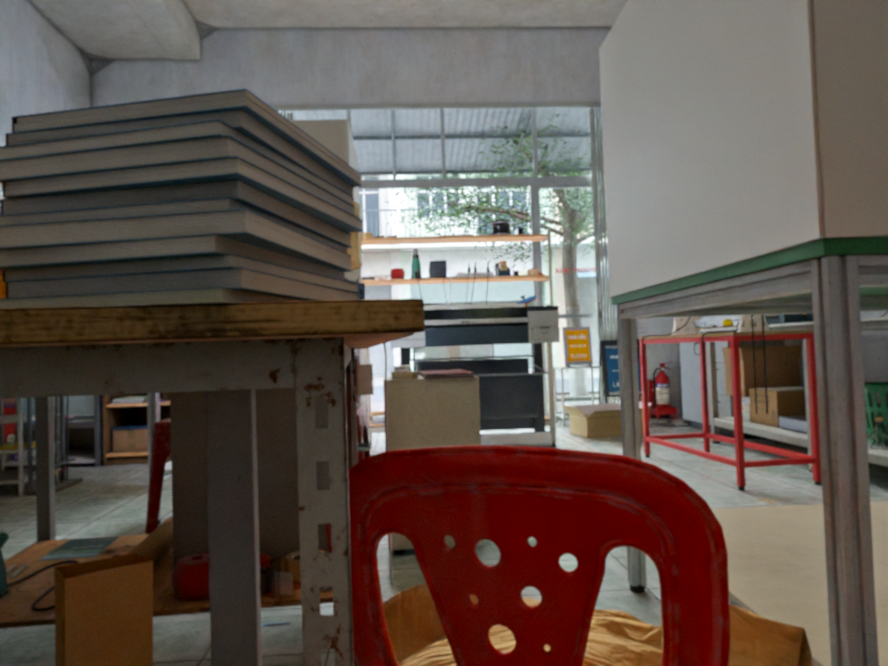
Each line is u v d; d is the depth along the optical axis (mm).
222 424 600
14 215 388
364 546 590
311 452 421
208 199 365
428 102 6510
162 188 375
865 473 968
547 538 529
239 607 597
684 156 1446
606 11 6332
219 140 357
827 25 972
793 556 1532
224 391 602
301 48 6452
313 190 462
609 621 819
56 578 1339
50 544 2078
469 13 6283
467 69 6544
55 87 5653
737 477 3288
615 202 1964
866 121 969
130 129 382
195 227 362
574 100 6600
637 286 1789
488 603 554
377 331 365
